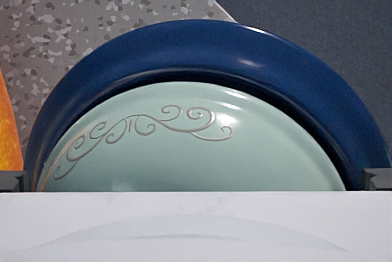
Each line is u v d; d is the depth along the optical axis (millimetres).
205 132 180
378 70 1368
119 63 205
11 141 333
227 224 84
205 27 203
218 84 200
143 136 181
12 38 376
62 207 134
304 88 199
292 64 201
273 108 191
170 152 178
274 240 82
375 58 1374
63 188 186
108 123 188
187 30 203
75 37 378
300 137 189
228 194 140
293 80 199
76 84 210
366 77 1364
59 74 373
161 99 189
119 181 178
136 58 203
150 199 138
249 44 201
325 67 203
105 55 208
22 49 375
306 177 184
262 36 202
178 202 136
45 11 380
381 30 1387
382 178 184
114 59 206
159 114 185
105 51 208
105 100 204
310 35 1378
